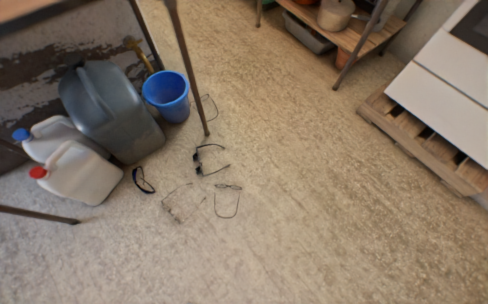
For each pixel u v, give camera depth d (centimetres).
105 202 93.1
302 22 133.7
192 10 147.3
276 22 143.5
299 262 84.7
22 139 73.6
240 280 81.9
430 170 101.6
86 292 79.5
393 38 120.9
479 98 74.0
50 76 81.6
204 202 93.8
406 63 129.7
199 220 90.6
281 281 81.9
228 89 119.6
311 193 96.1
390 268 84.3
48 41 73.6
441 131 89.9
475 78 71.8
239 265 83.9
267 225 90.2
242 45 134.0
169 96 111.1
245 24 142.2
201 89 119.3
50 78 82.1
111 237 87.4
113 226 89.1
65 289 79.8
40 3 34.6
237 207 90.7
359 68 127.6
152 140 96.6
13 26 34.0
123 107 75.7
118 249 85.6
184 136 107.0
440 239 89.0
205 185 96.9
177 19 53.6
